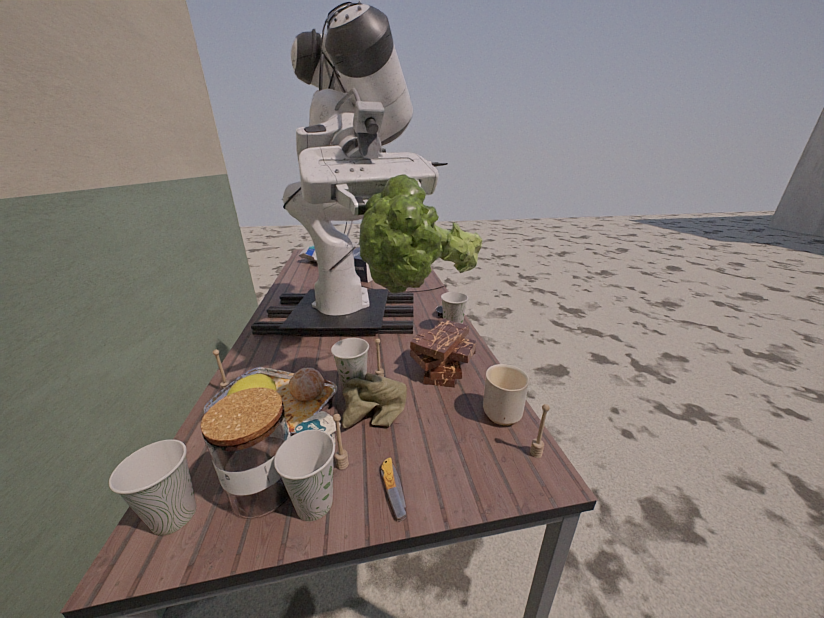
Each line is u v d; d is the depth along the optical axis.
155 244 1.058
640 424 1.701
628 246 5.074
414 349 0.772
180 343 1.157
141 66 1.053
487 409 0.629
